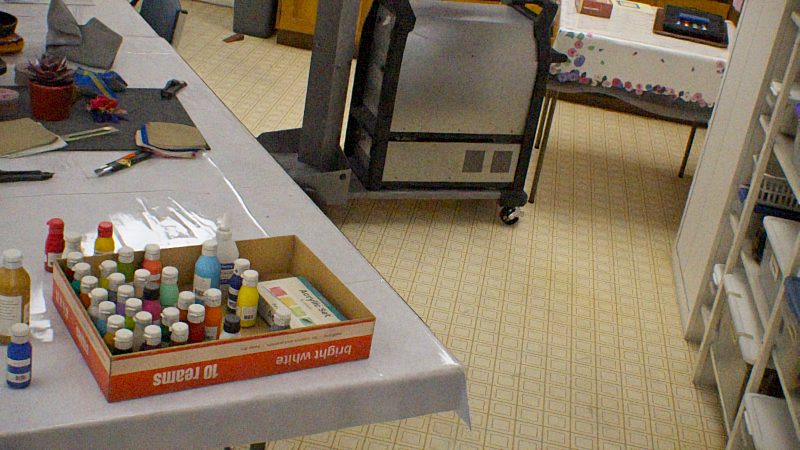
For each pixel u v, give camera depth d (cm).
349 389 183.5
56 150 248.5
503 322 364.9
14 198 224.4
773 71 335.9
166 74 307.3
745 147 346.0
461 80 404.4
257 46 598.6
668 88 430.9
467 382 328.4
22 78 280.9
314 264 204.5
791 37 331.3
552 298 385.9
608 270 413.6
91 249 210.3
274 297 195.6
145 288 180.2
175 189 240.4
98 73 293.6
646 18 468.5
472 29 399.5
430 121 407.5
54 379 171.1
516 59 408.4
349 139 432.7
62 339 181.3
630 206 474.8
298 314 191.6
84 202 227.8
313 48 410.4
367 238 405.8
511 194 431.4
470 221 434.2
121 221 222.7
